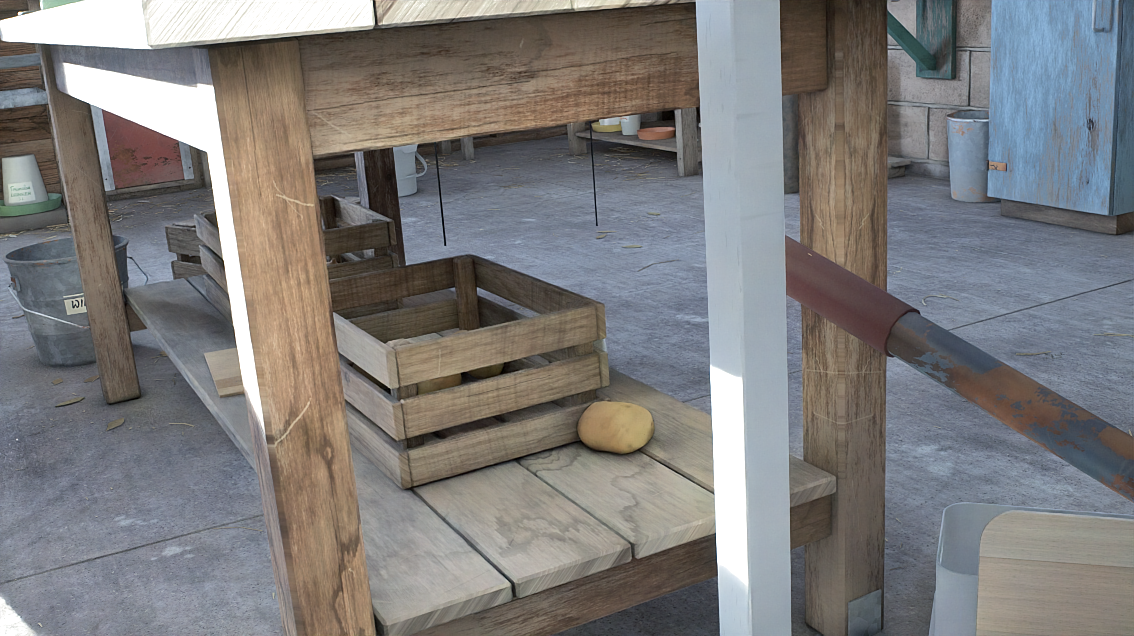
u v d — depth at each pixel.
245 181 0.898
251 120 0.890
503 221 3.960
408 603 1.073
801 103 1.217
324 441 0.976
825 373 1.269
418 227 3.964
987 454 1.838
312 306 0.946
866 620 1.348
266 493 1.002
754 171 0.680
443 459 1.329
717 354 0.728
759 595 0.755
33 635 1.494
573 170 4.934
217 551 1.697
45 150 4.967
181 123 1.103
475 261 1.677
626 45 1.052
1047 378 2.146
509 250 3.516
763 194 0.686
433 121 0.978
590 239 3.587
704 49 0.677
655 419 1.479
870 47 1.170
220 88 0.875
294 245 0.928
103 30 0.927
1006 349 2.321
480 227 3.888
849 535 1.306
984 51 3.898
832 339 1.248
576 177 4.750
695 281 3.008
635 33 1.054
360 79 0.940
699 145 4.653
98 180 2.269
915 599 1.435
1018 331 2.426
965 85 3.996
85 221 2.274
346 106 0.939
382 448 1.345
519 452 1.378
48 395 2.464
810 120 1.210
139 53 1.247
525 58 1.007
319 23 0.802
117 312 2.340
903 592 1.454
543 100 1.023
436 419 1.313
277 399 0.948
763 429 0.726
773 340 0.714
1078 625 1.205
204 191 5.113
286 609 1.028
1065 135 3.200
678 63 1.082
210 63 0.871
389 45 0.946
